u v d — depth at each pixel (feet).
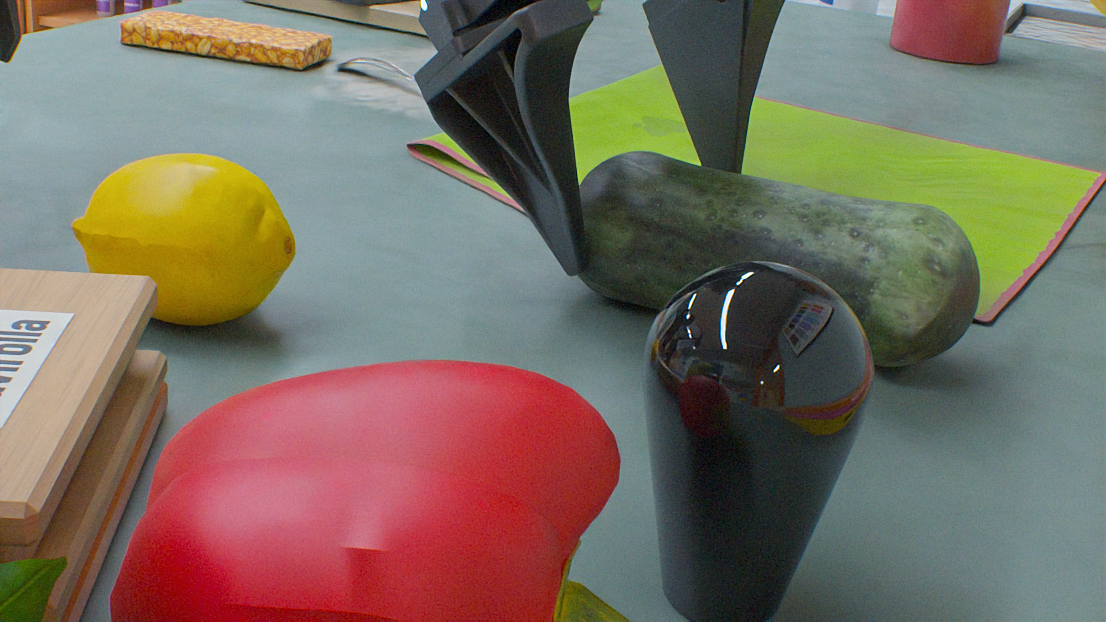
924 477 1.231
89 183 1.785
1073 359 1.525
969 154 2.332
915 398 1.390
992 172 2.232
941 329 1.375
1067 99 2.878
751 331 0.881
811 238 1.409
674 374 0.902
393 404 0.756
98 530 0.961
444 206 1.828
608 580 1.032
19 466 0.858
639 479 1.182
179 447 0.779
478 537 0.696
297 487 0.710
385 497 0.701
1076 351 1.549
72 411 0.932
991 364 1.491
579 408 0.785
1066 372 1.488
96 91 2.221
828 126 2.412
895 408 1.363
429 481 0.718
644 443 1.245
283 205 1.772
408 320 1.459
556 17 1.206
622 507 1.135
